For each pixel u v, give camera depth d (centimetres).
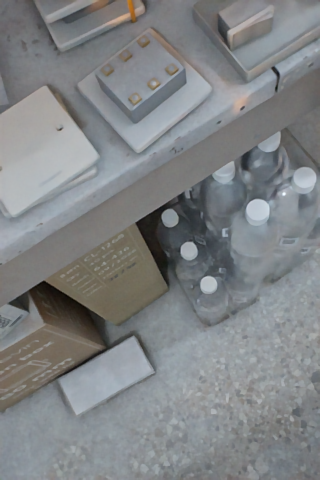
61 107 40.9
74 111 42.8
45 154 40.0
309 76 50.0
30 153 40.1
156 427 115.3
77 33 43.1
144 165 42.2
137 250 84.5
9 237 40.5
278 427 113.4
